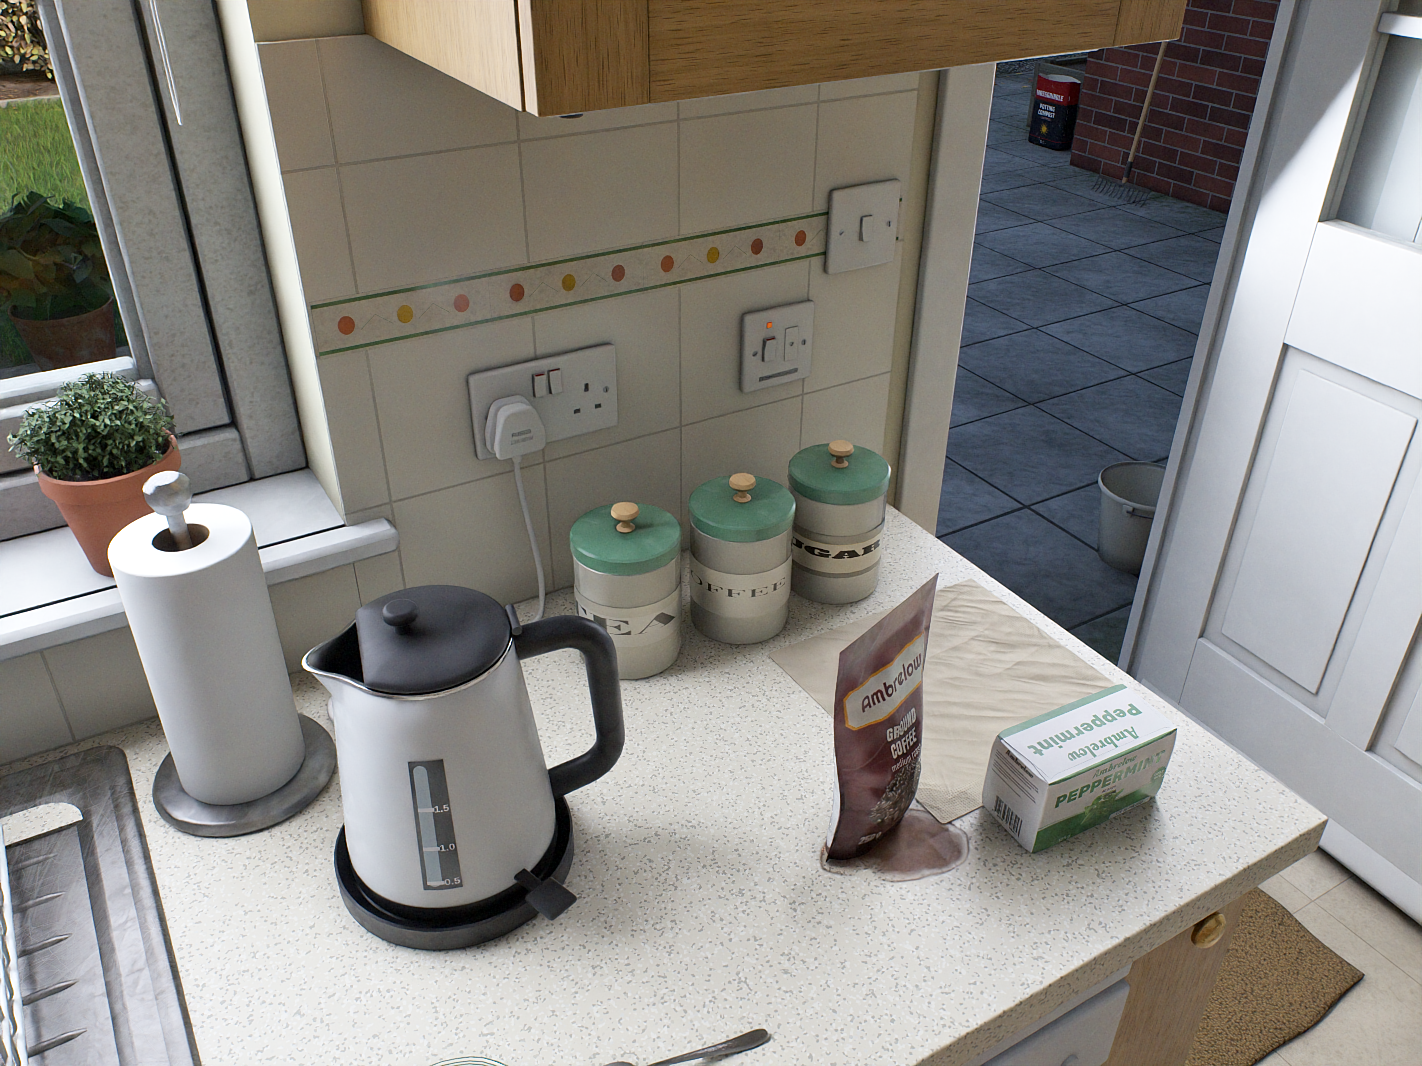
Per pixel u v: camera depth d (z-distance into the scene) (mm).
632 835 929
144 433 934
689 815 947
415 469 1061
